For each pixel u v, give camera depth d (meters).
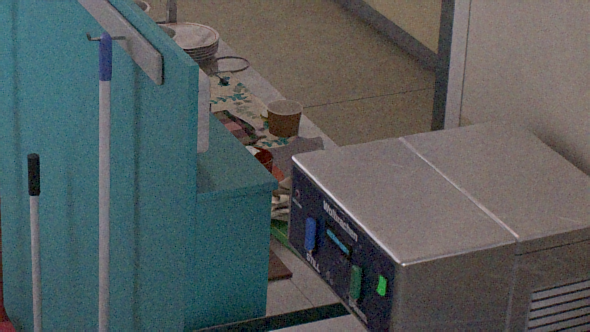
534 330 2.365
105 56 3.107
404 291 2.244
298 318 3.147
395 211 2.362
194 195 2.945
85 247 3.654
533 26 2.646
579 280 2.355
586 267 2.354
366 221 2.334
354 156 2.537
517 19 2.693
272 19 6.963
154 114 3.052
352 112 6.051
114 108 3.293
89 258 3.635
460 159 2.524
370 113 6.042
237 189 2.972
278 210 3.440
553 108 2.621
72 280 3.806
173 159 2.982
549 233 2.300
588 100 2.517
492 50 2.787
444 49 2.952
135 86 3.140
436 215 2.349
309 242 2.484
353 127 5.926
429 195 2.409
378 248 2.283
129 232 3.312
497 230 2.303
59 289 3.938
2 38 4.145
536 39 2.643
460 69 2.907
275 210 3.440
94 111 3.434
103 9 3.228
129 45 3.099
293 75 6.385
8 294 4.503
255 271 3.068
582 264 2.348
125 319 3.427
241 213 3.002
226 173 3.025
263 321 3.119
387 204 2.383
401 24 6.640
